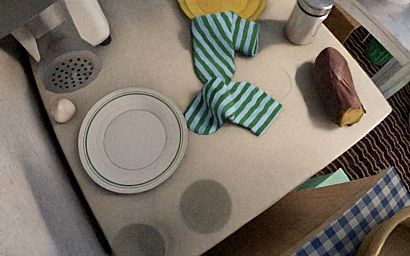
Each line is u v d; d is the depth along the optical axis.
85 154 0.437
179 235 0.416
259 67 0.508
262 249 0.449
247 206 0.430
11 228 0.230
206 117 0.467
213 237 0.415
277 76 0.502
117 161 0.446
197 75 0.502
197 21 0.485
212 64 0.497
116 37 0.526
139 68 0.505
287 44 0.524
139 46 0.520
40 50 0.305
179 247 0.411
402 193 0.356
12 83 0.418
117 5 0.551
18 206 0.262
